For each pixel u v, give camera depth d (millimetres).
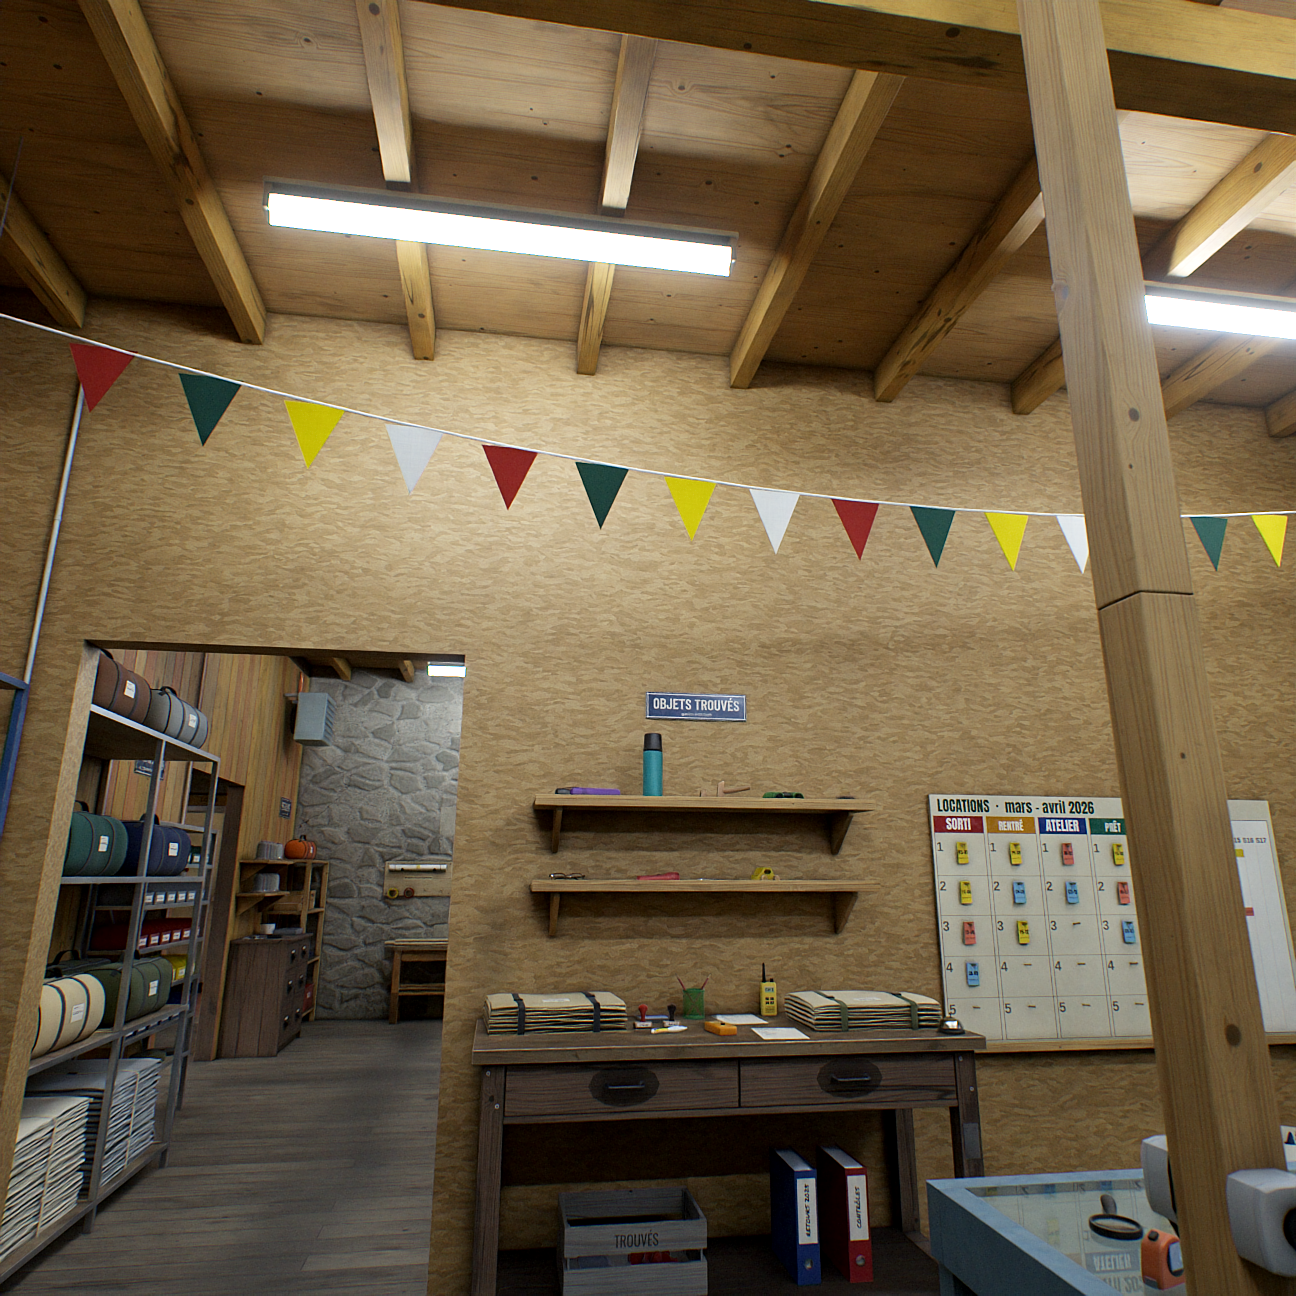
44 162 3034
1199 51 2252
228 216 3279
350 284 3654
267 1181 4420
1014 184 3095
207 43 2599
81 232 3364
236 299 3492
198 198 2983
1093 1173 1858
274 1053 7462
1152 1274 1346
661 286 3660
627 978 3380
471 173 3075
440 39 2584
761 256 3482
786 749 3715
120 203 3218
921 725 3841
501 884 3393
